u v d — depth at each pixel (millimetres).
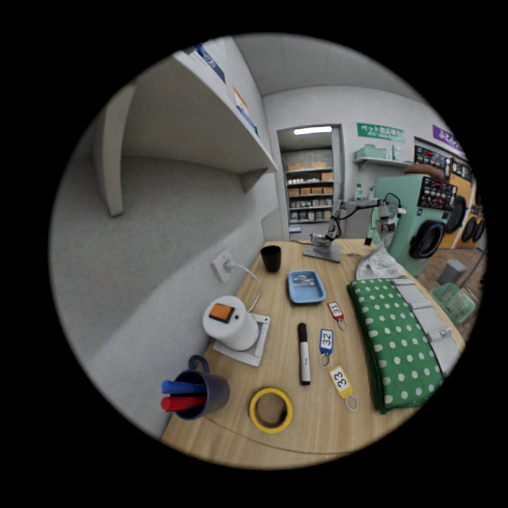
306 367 139
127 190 81
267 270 461
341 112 626
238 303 166
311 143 2178
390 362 80
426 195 380
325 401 84
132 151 64
